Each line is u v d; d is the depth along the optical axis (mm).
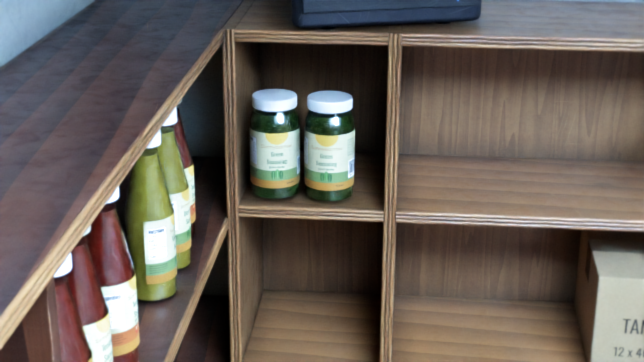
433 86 1877
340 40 1583
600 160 1897
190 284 1472
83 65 1388
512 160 1894
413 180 1798
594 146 1891
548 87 1861
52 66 1382
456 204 1699
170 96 1258
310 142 1671
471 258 1984
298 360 1795
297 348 1832
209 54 1484
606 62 1838
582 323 1861
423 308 1972
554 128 1886
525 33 1576
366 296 2016
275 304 1983
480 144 1907
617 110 1865
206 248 1584
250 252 1843
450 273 1998
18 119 1171
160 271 1403
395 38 1573
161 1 1778
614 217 1653
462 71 1863
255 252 1907
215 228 1654
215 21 1638
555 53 1839
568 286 1988
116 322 1218
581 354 1819
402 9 1587
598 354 1747
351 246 1995
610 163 1883
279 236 2000
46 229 890
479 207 1688
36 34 1515
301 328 1898
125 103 1230
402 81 1878
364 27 1606
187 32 1568
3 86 1293
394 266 1808
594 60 1838
